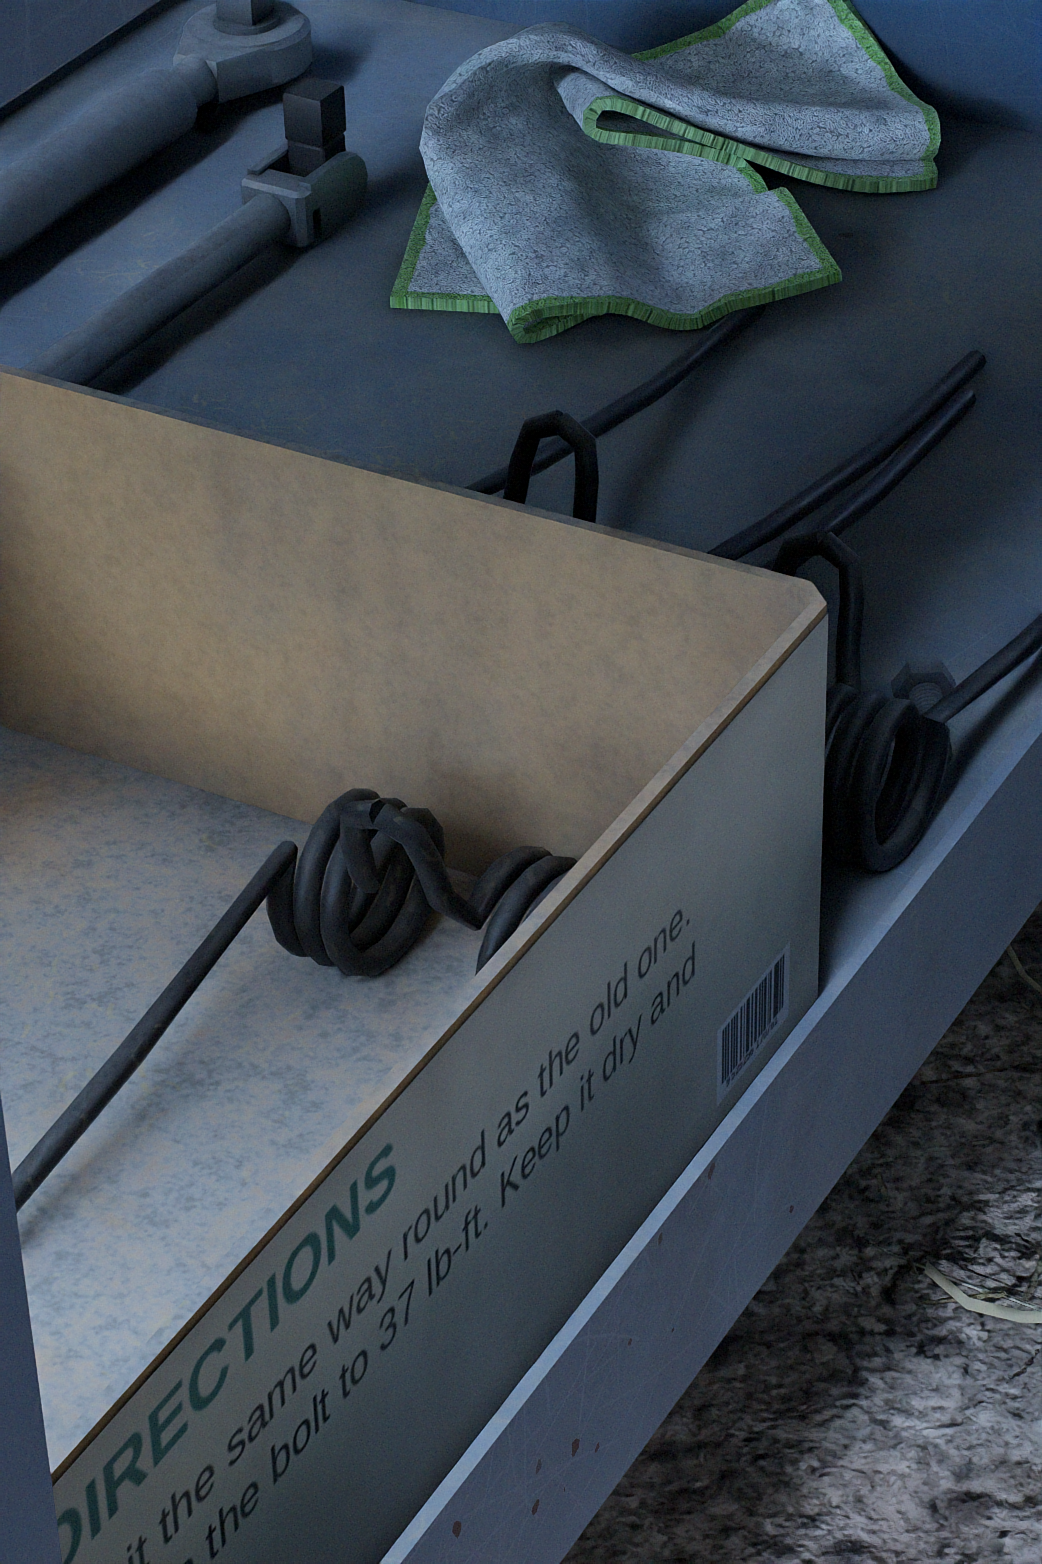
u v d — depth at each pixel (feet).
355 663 2.700
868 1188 3.132
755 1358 2.973
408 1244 2.133
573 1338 2.158
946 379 3.301
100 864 2.774
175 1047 2.601
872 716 2.724
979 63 3.729
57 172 3.567
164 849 2.787
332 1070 2.577
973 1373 2.954
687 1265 2.292
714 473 3.225
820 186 3.657
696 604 2.516
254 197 3.547
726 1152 2.300
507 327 3.442
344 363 3.394
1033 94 3.718
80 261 3.565
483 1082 2.165
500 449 3.265
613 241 3.481
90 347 3.328
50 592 2.817
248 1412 2.008
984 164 3.687
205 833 2.802
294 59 3.817
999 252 3.538
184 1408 1.940
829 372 3.362
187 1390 1.938
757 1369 2.963
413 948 2.684
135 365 3.400
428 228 3.565
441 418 3.311
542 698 2.629
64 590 2.809
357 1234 2.069
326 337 3.434
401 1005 2.633
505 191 3.496
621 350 3.402
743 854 2.434
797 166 3.609
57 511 2.769
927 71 3.763
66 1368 2.349
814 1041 2.388
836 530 3.072
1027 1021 3.304
